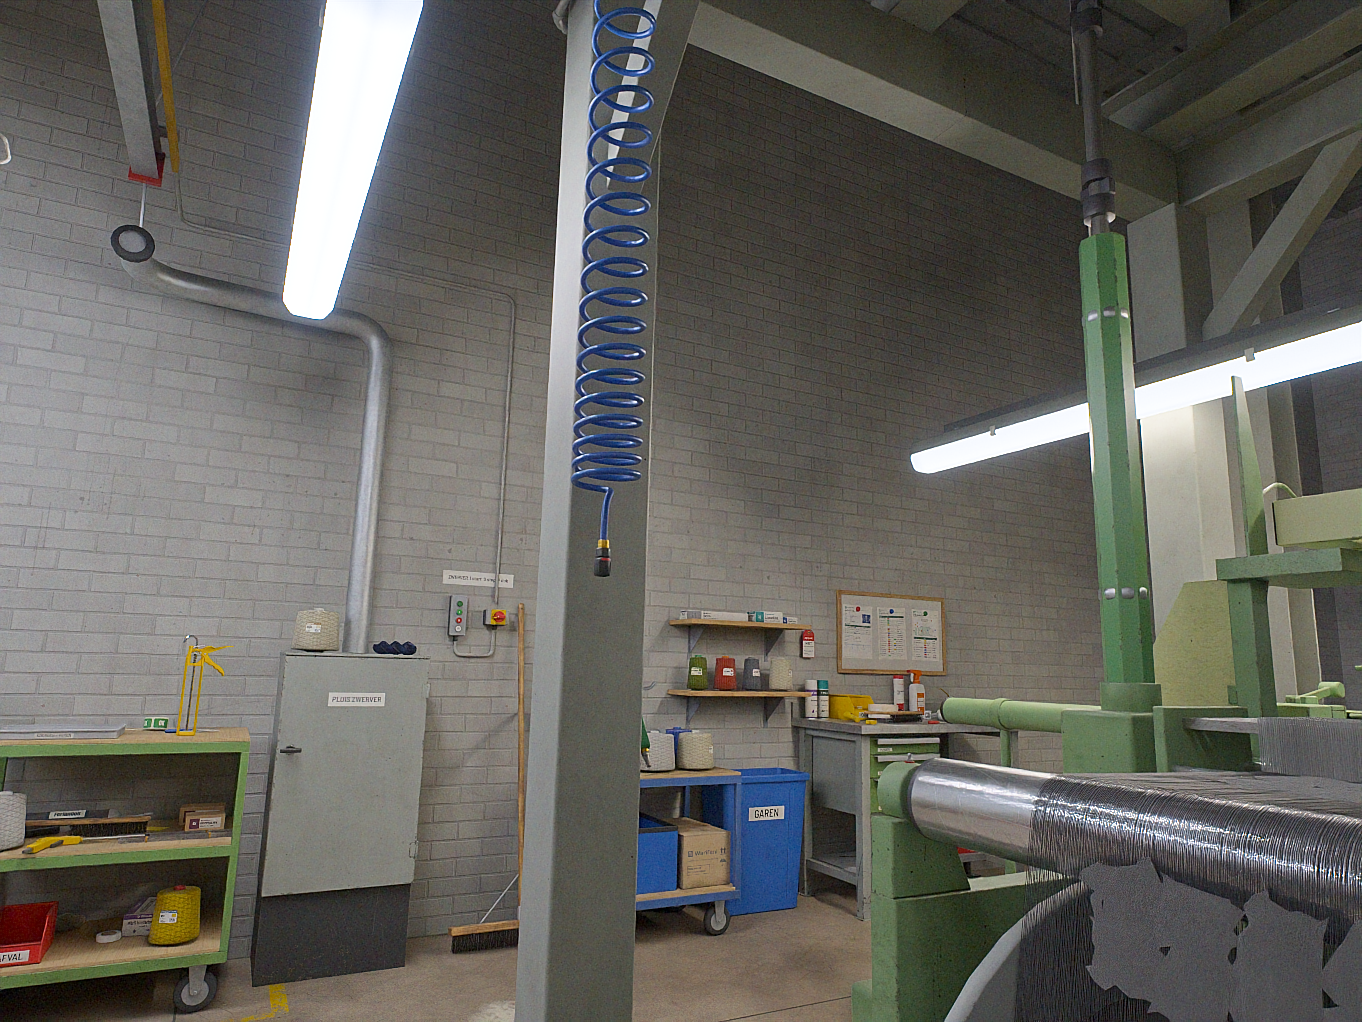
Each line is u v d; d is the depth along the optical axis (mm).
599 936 1613
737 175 4873
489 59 4245
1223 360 2498
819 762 4406
